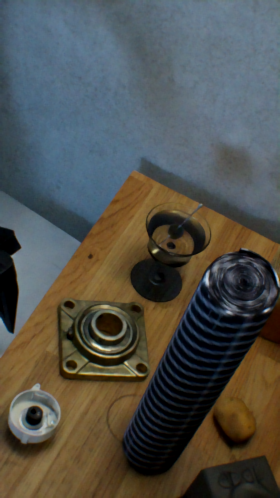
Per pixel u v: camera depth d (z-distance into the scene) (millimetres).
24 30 1288
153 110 1288
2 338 1318
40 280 1403
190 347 818
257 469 953
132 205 1291
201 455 1060
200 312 783
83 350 1081
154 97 1270
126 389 1092
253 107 1207
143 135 1331
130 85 1274
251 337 794
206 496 934
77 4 1214
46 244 1452
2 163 1517
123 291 1187
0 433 1013
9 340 1319
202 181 1344
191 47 1183
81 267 1195
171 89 1247
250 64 1161
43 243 1452
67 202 1515
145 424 953
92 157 1412
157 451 973
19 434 981
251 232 1316
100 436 1042
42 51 1301
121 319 1102
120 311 1128
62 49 1282
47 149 1444
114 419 1061
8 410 1034
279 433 1106
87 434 1040
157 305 1186
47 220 1573
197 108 1251
